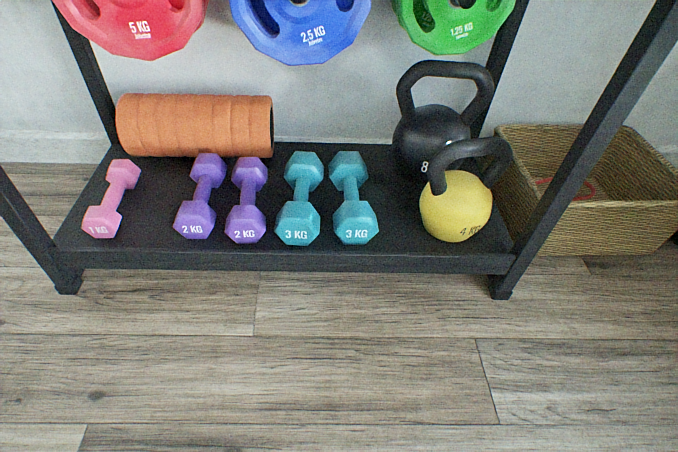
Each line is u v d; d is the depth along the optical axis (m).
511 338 0.779
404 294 0.842
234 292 0.832
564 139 1.031
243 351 0.741
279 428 0.651
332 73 0.945
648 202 0.809
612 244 0.904
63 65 0.927
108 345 0.741
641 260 0.930
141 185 0.883
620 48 0.907
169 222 0.807
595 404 0.694
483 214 0.727
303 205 0.745
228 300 0.818
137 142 0.873
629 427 0.669
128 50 0.738
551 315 0.818
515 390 0.707
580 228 0.857
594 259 0.927
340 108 1.012
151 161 0.944
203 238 0.770
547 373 0.731
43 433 0.634
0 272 0.848
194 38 0.885
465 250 0.780
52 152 1.087
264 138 0.875
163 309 0.798
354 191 0.812
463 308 0.822
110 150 0.981
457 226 0.732
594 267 0.910
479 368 0.733
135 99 0.865
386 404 0.683
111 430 0.640
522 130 1.003
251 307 0.808
